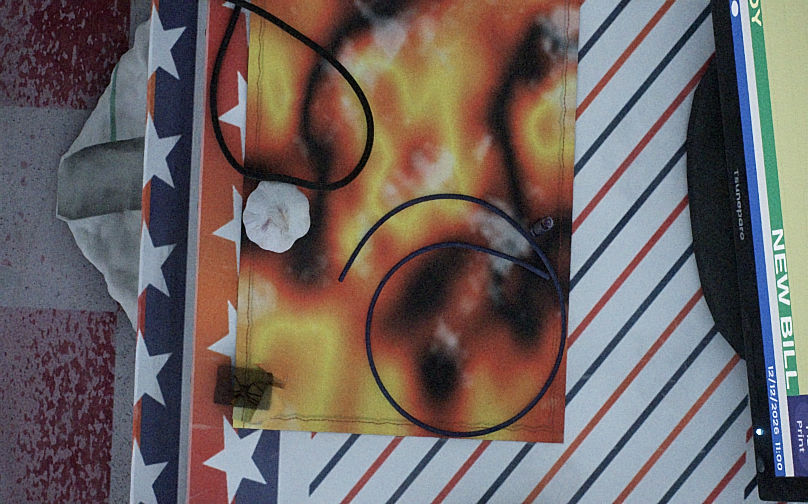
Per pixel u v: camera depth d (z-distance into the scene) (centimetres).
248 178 186.9
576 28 187.5
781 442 178.4
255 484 186.4
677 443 186.8
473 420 186.6
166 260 196.9
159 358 196.6
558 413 186.7
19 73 267.2
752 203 179.8
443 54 187.3
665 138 187.5
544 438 186.6
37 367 266.3
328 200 186.9
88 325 266.5
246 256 186.7
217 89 187.3
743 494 186.7
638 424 186.8
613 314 187.1
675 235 187.3
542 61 187.4
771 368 179.0
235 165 185.2
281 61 187.2
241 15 187.5
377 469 186.5
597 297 187.1
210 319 186.7
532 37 187.5
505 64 187.4
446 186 187.1
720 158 185.9
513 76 187.4
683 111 187.6
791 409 176.7
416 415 186.6
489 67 187.4
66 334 266.4
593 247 187.2
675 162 187.5
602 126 187.5
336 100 187.2
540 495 186.6
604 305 187.1
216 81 186.7
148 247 196.9
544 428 186.6
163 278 196.8
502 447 186.7
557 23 187.5
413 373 186.7
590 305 187.1
